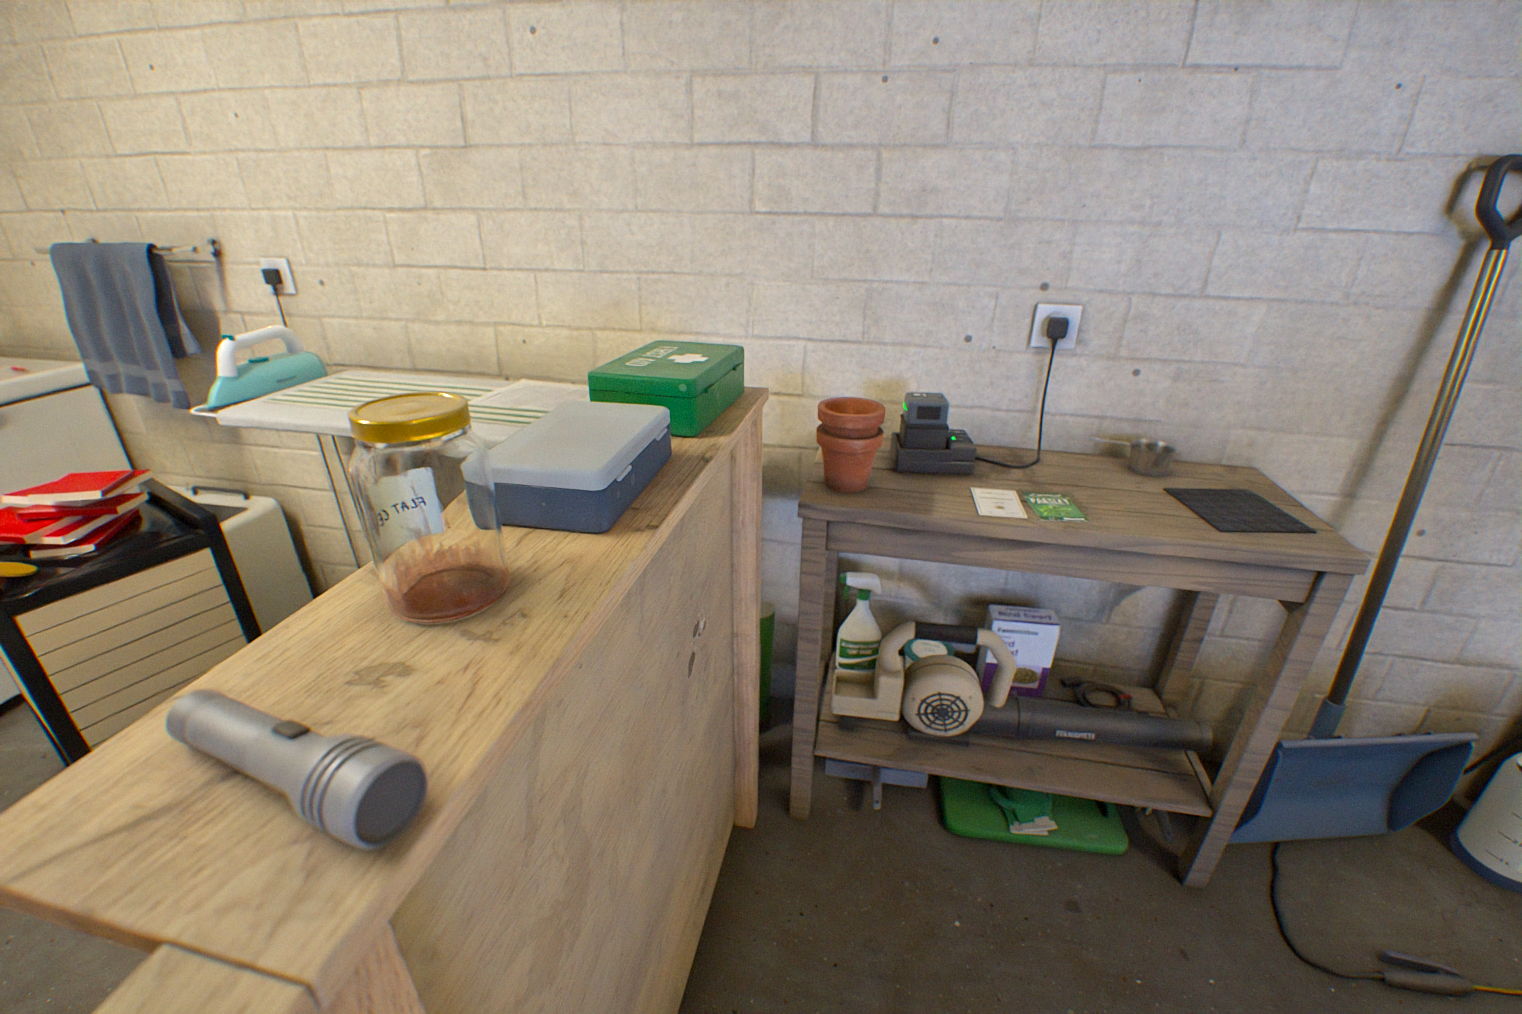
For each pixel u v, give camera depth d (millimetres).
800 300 1388
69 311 1624
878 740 1427
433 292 1552
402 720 385
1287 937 1242
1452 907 1299
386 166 1445
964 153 1214
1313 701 1535
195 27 1397
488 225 1456
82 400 1834
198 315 1718
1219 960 1212
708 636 1063
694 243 1383
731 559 1173
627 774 750
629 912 804
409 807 318
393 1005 318
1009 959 1217
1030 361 1346
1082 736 1360
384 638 456
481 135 1376
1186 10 1060
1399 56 1026
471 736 375
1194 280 1223
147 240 1652
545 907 574
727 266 1389
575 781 611
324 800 293
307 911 280
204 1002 245
